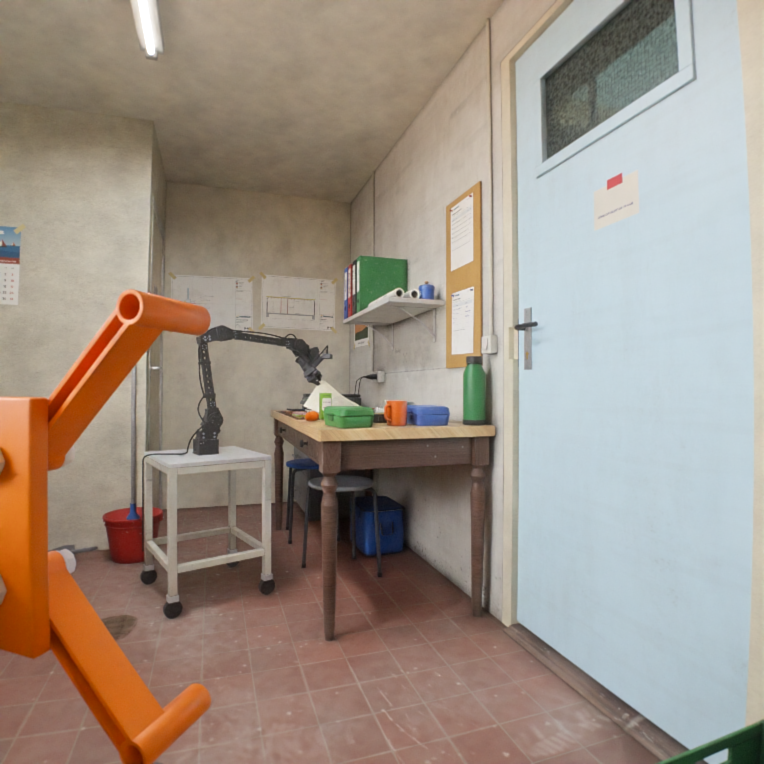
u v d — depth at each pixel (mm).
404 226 2900
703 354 1127
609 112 1425
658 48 1253
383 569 2434
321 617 1911
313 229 3978
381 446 1806
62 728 1227
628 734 1228
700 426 1132
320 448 1750
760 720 922
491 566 1952
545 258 1690
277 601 2052
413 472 2734
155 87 2454
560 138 1637
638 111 1290
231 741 1209
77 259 2639
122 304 297
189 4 1900
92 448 2650
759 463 976
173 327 322
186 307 329
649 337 1275
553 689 1434
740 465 1038
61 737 1193
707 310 1117
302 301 3939
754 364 989
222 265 3746
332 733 1247
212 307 3717
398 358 2975
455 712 1334
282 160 3303
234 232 3778
